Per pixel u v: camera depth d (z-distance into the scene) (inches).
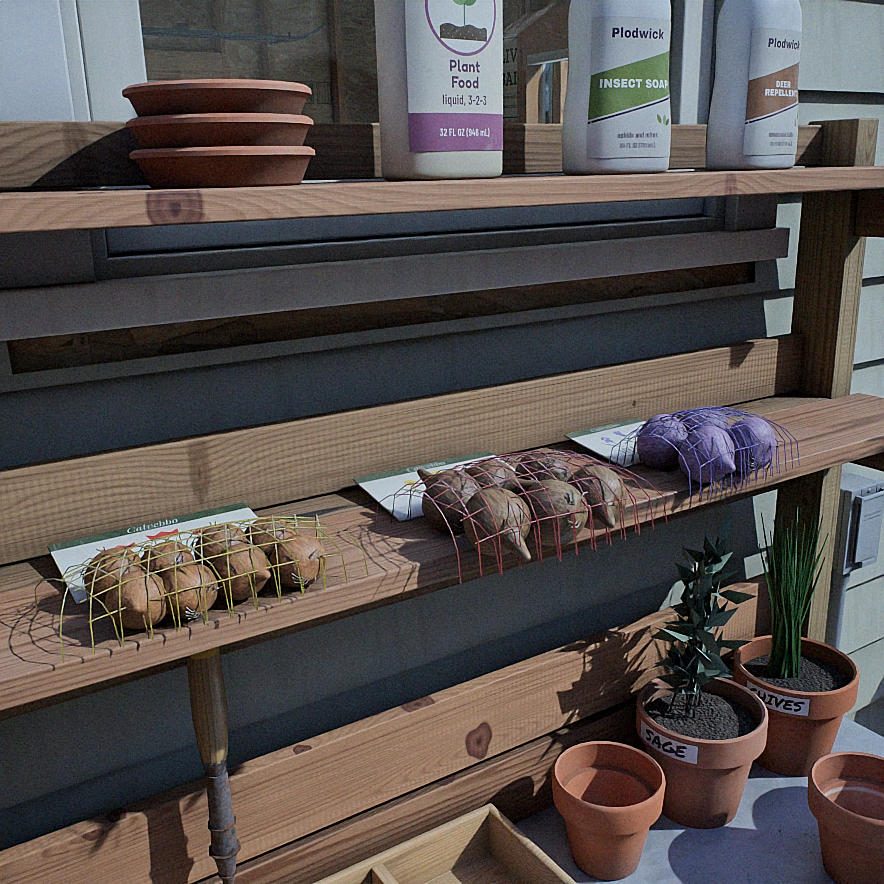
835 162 40.42
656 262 37.92
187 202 21.31
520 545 24.98
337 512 29.90
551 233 36.17
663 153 30.19
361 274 30.85
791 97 33.06
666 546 44.52
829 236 41.29
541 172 33.06
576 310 37.85
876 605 56.34
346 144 28.83
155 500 28.18
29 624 22.88
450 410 33.31
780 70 32.38
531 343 37.47
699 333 42.51
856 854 35.19
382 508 30.15
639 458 34.12
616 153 29.39
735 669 43.57
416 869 36.34
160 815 30.78
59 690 21.14
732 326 43.63
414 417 32.55
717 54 32.80
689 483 31.77
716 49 32.84
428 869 36.70
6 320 25.37
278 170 23.01
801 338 43.14
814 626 46.37
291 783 33.35
